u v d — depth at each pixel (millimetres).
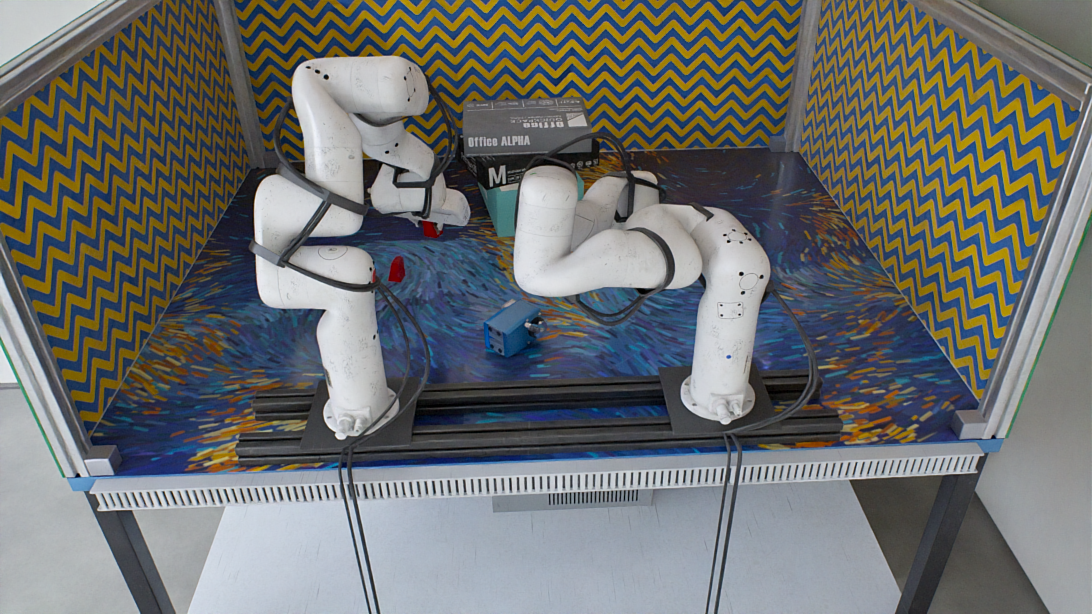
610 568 1883
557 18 2217
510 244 1989
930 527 1584
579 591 1833
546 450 1393
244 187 2269
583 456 1393
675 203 2157
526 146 1969
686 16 2230
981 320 1475
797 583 1842
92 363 1461
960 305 1545
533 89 2321
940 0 1494
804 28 2222
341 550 1934
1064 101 1221
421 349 1646
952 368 1575
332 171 1217
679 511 2022
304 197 1217
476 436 1377
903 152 1754
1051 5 1953
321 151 1214
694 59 2296
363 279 1241
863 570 1868
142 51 1699
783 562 1890
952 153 1553
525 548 1934
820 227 2041
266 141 2367
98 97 1513
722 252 1254
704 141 2432
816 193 2196
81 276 1435
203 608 1804
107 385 1511
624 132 2405
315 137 1213
